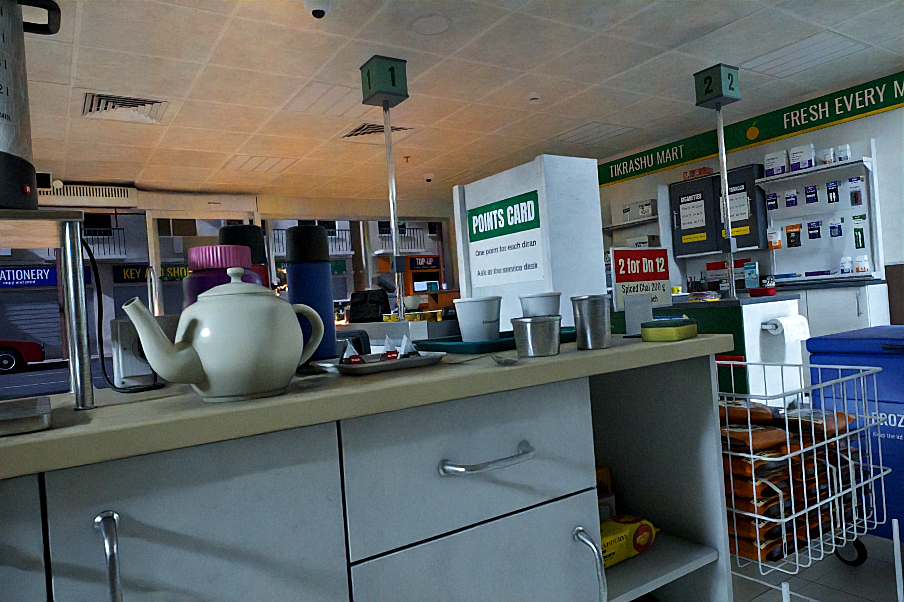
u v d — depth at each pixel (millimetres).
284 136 4818
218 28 2972
